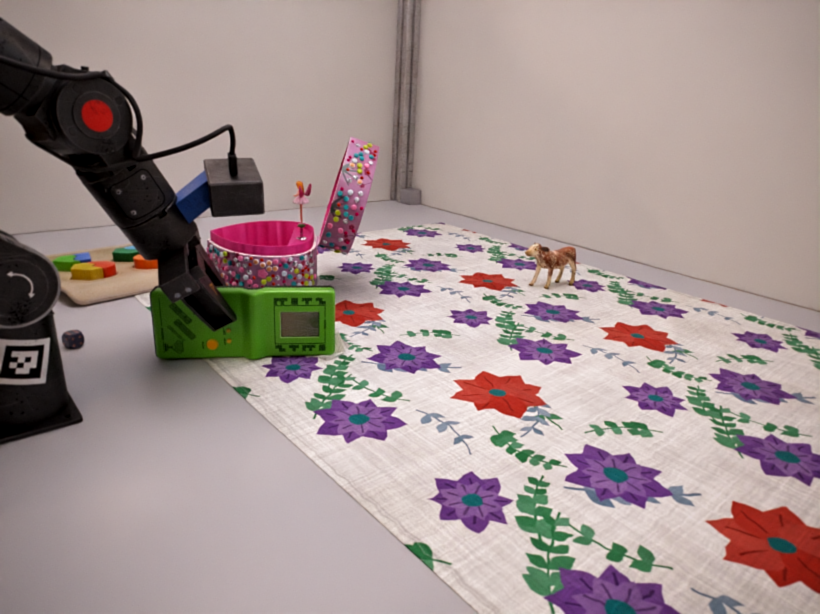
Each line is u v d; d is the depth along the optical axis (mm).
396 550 379
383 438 497
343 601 340
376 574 360
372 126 1447
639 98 1030
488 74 1275
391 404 551
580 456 488
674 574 372
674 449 506
